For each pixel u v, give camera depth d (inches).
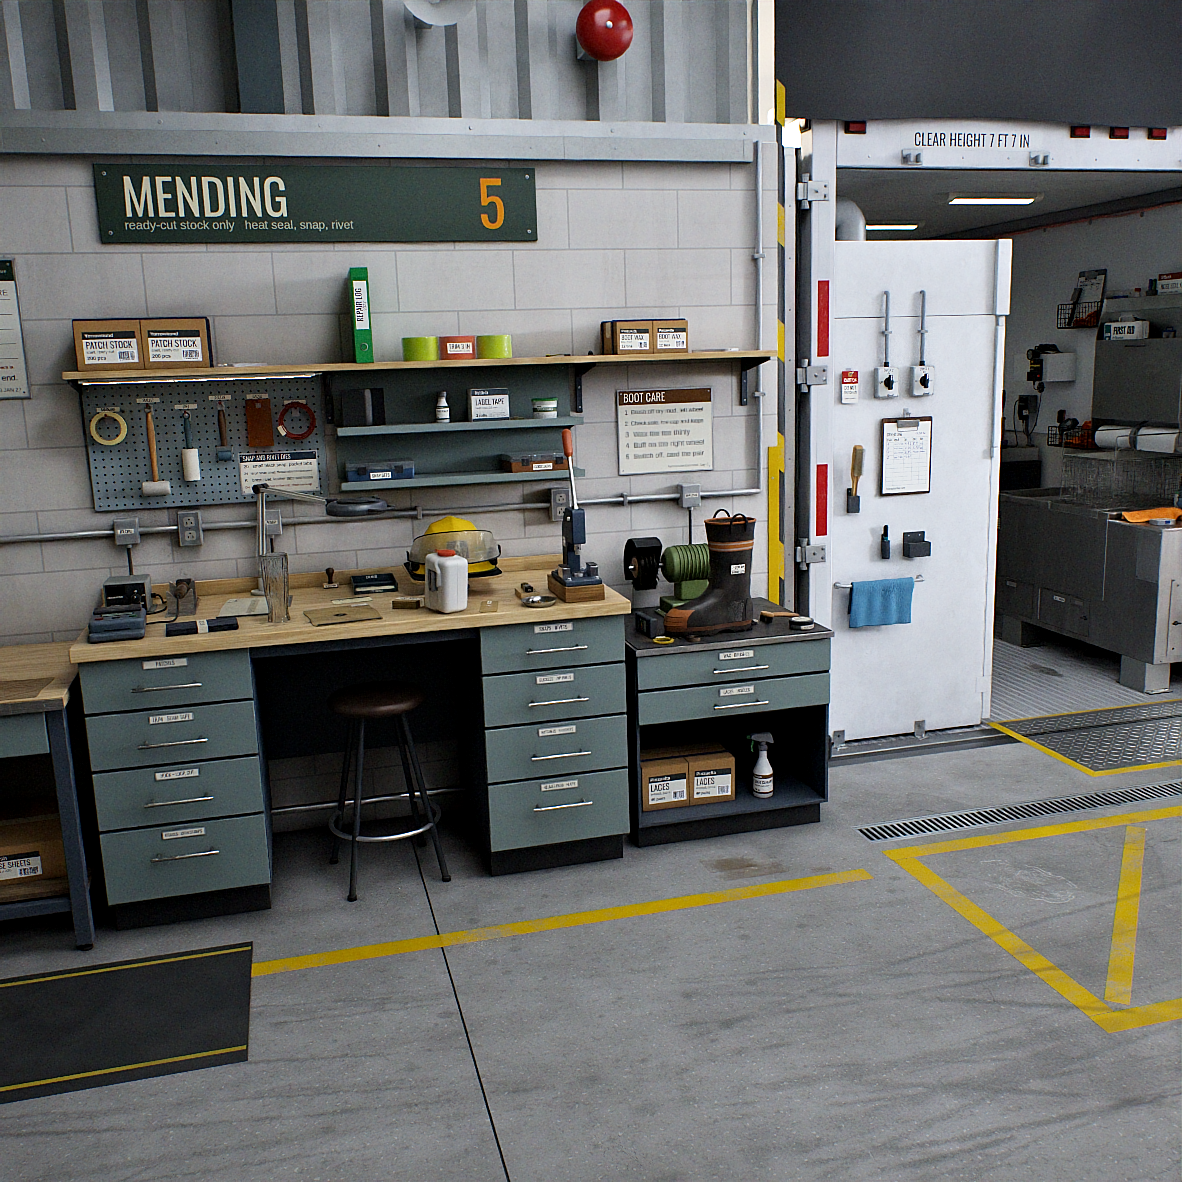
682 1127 98.71
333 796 165.22
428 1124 100.16
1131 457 225.73
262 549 153.45
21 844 133.15
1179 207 233.47
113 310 146.11
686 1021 114.42
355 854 142.50
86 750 155.17
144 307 146.98
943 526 190.43
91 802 156.60
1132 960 123.00
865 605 186.68
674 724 176.08
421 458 159.22
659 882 144.88
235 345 150.64
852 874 145.33
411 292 155.17
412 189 152.25
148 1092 105.88
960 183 214.70
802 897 139.66
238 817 135.65
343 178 149.79
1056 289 272.08
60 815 128.58
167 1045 112.77
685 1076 105.69
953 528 190.99
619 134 159.06
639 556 161.49
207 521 153.78
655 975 123.12
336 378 154.32
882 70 166.98
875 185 213.73
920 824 160.69
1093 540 225.89
